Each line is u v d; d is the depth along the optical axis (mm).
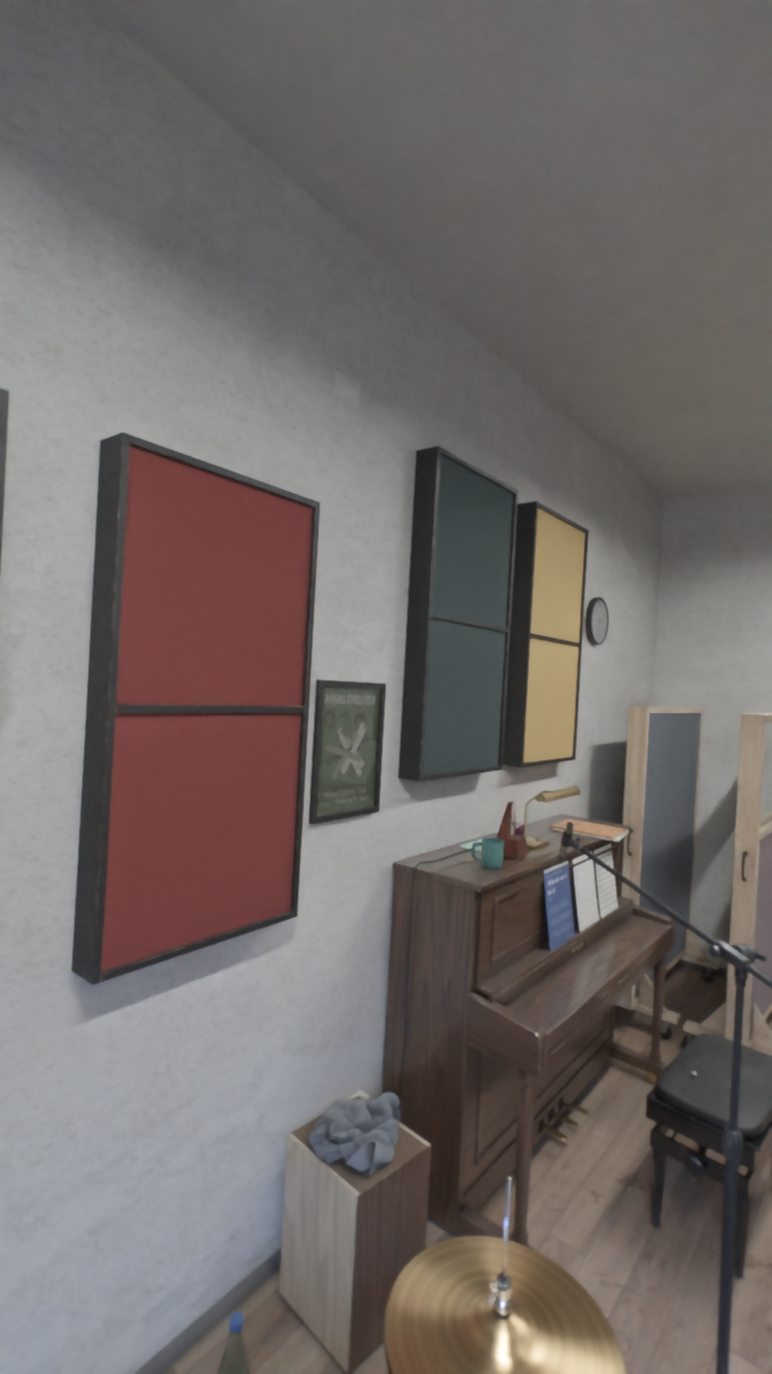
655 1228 2299
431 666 2411
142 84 1546
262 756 1796
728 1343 1420
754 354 2732
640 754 3579
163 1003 1697
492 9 1412
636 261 2189
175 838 1596
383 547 2306
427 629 2366
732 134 1688
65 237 1424
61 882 1477
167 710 1553
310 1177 1887
